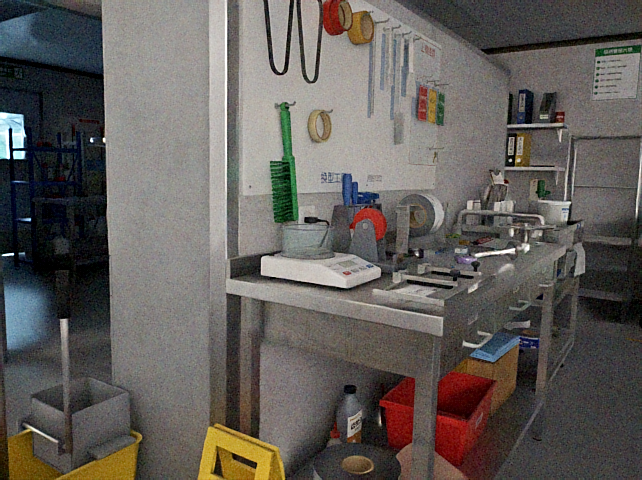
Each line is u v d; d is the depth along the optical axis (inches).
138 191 60.07
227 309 52.96
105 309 163.13
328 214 67.12
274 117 55.68
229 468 43.59
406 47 80.32
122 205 61.97
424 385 42.28
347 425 66.04
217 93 50.74
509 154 196.45
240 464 42.76
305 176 61.30
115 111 61.12
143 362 62.41
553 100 191.76
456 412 79.08
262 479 38.58
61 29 192.87
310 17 59.39
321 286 49.57
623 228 187.68
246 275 53.93
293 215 56.76
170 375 59.80
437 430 65.60
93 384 63.33
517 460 81.87
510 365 85.18
